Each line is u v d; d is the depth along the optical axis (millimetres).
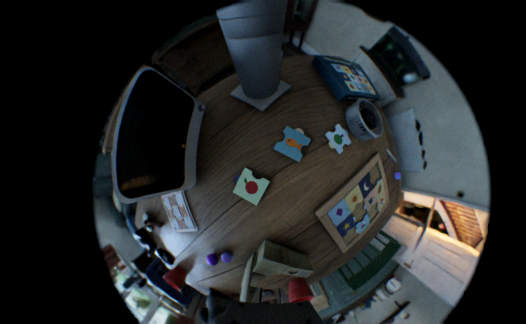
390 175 294
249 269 190
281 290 115
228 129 167
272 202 225
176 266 195
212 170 180
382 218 341
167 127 62
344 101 194
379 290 590
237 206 211
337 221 261
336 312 560
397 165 296
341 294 748
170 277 125
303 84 165
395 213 981
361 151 240
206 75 342
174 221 169
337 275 1035
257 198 210
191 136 128
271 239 247
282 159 207
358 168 250
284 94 168
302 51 518
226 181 193
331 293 830
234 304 51
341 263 347
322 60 112
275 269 187
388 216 355
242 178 194
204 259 223
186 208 174
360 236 307
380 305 447
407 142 514
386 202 305
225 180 192
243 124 172
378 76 250
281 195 225
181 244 193
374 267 299
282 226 244
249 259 244
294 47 470
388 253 298
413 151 496
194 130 131
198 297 734
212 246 219
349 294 693
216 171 183
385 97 356
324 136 211
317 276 337
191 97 79
